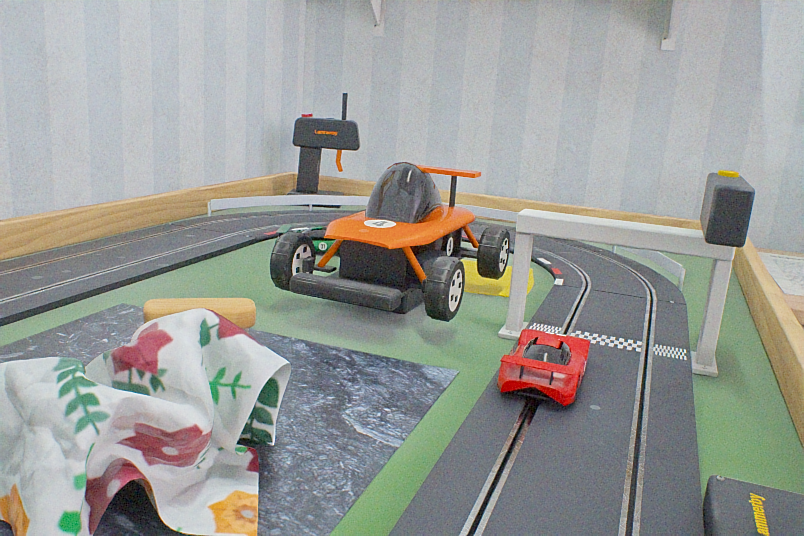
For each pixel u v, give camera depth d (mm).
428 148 1471
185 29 1148
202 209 1206
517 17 1356
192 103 1193
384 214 744
